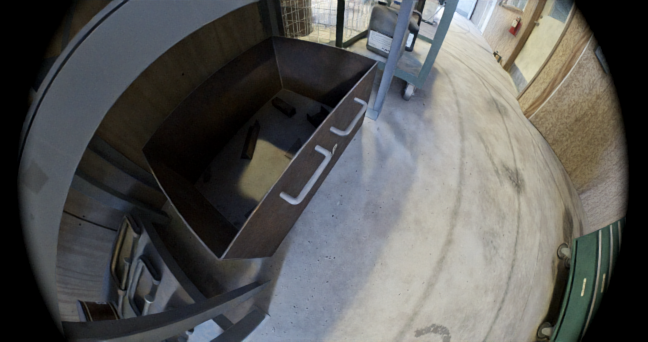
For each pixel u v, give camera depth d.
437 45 0.425
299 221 0.549
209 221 0.366
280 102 0.702
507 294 0.365
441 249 0.495
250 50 0.496
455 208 0.552
